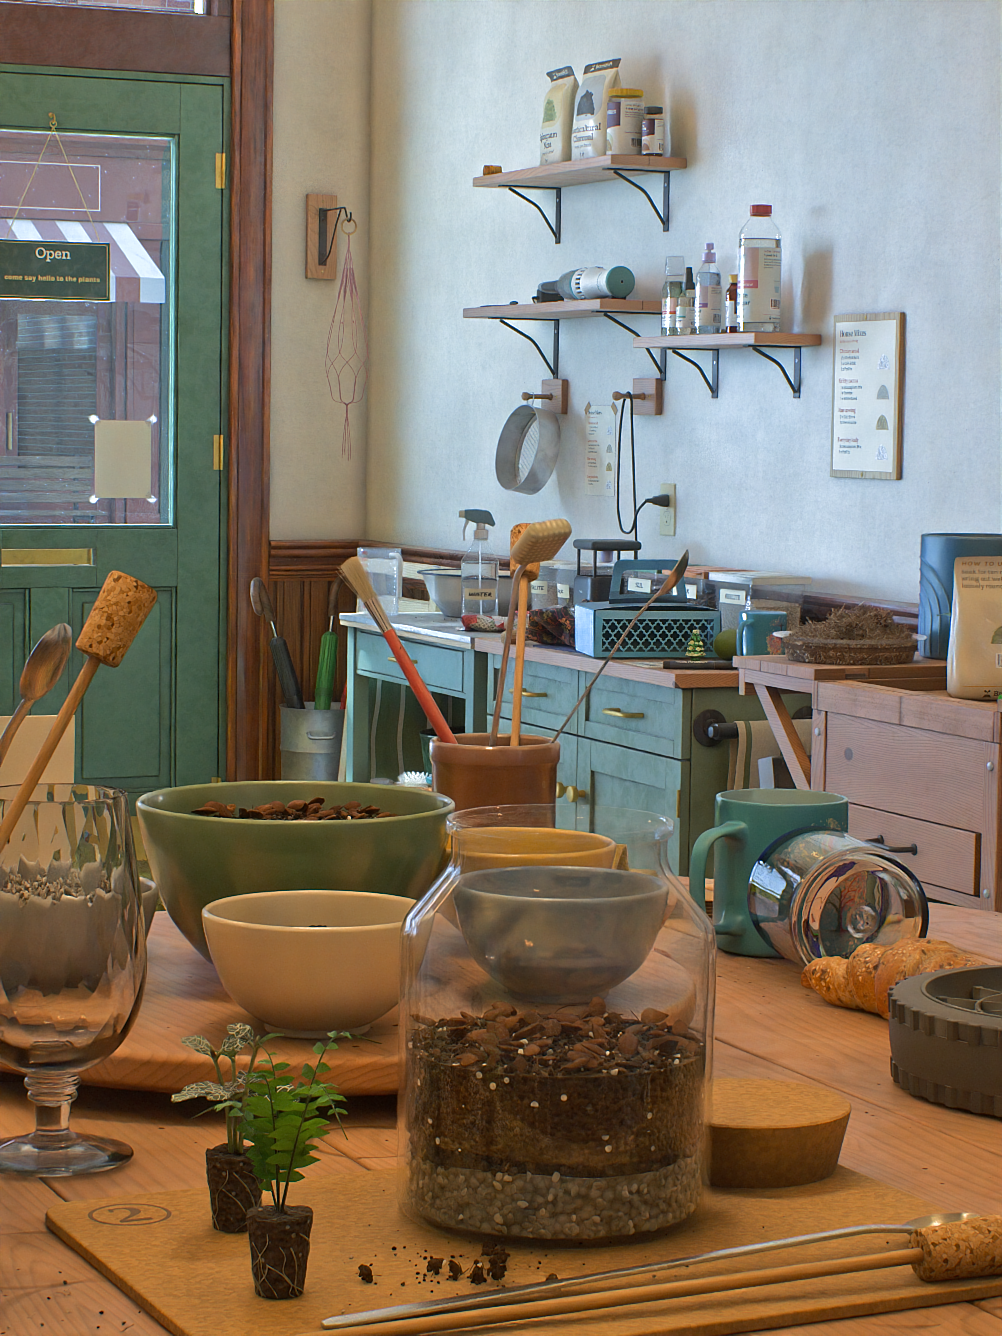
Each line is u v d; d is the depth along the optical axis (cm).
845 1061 160.6
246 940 145.1
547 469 672.3
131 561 767.4
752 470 598.6
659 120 619.3
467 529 730.8
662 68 630.5
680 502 627.4
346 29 779.1
